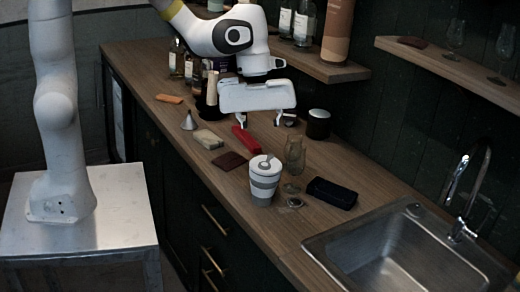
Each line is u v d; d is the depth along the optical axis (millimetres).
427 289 1074
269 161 1088
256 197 1107
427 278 1074
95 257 901
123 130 2155
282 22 1465
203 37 929
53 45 762
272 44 1474
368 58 1329
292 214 1102
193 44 976
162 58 2206
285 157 1371
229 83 1038
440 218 1120
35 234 894
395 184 1279
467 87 831
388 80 1274
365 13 1292
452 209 1132
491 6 879
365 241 1122
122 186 1129
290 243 996
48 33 743
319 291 858
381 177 1311
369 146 1411
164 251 2152
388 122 1311
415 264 1113
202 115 1580
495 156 970
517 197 919
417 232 1100
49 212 947
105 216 1003
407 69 1195
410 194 1233
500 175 963
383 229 1157
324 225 1070
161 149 1715
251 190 1110
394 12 1184
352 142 1483
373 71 1323
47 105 753
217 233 1354
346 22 1232
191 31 976
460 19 981
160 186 1838
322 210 1128
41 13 717
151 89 1791
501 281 875
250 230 1049
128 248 918
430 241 1060
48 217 947
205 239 1467
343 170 1330
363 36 1325
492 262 945
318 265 933
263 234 1018
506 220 958
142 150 2030
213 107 1562
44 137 853
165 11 912
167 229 1923
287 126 1581
